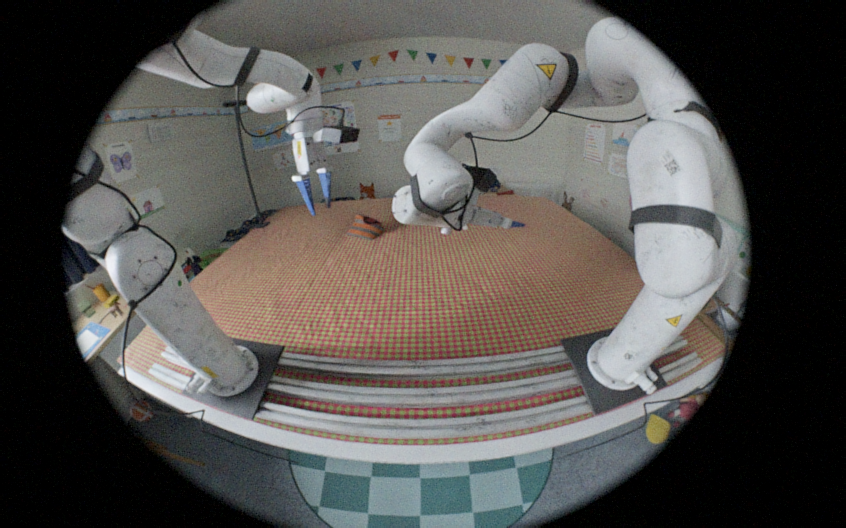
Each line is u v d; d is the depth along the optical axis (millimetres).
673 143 108
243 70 211
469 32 1366
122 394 600
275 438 250
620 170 1411
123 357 128
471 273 651
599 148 1599
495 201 1235
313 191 2459
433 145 377
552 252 721
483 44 1527
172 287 208
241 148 882
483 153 2211
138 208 971
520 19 987
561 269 629
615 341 264
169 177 1220
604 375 267
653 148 129
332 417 275
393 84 1829
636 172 159
